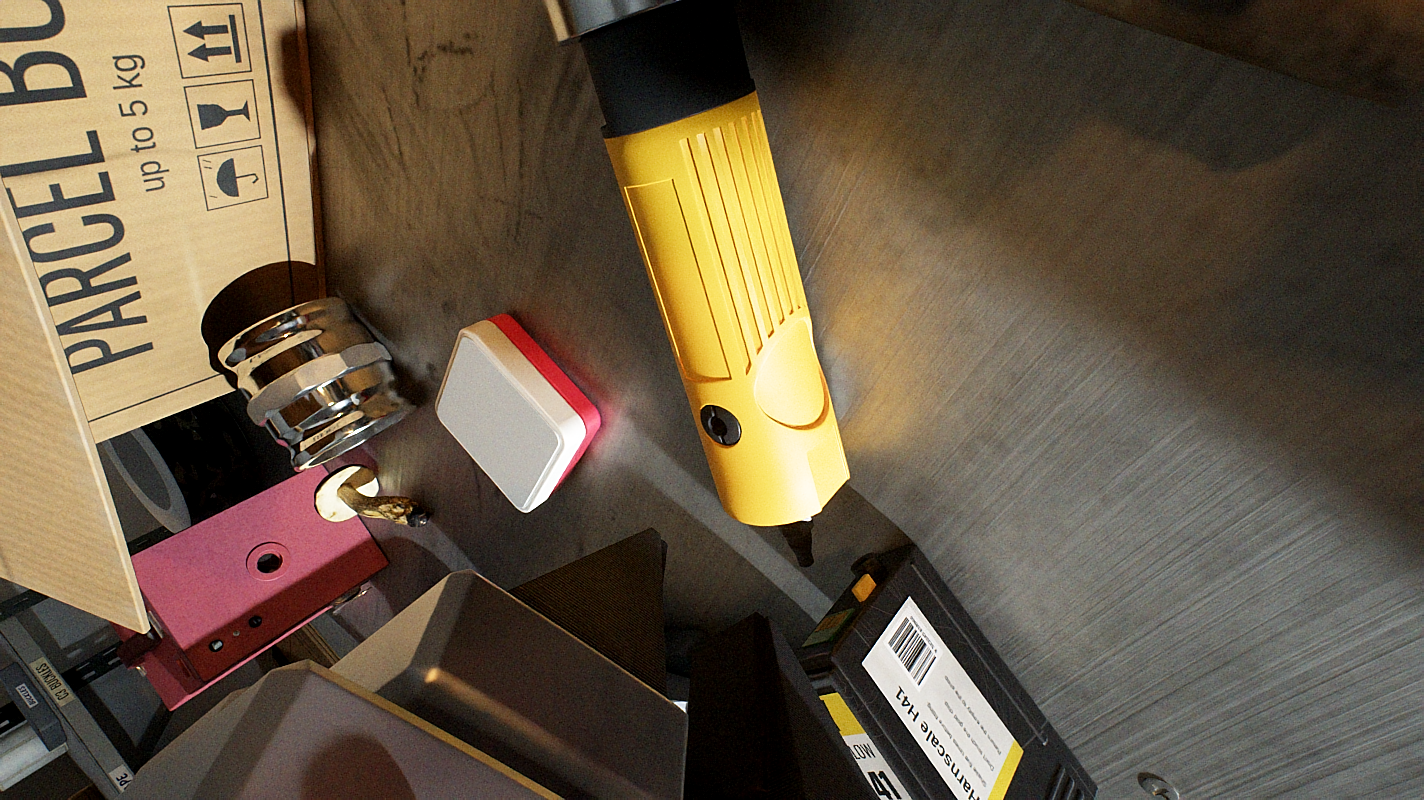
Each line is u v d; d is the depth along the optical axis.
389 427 0.424
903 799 0.208
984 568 0.235
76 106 0.294
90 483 0.268
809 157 0.216
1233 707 0.208
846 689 0.209
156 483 0.634
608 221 0.274
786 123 0.216
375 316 0.405
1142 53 0.163
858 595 0.229
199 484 0.576
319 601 0.497
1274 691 0.200
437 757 0.051
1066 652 0.230
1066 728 0.241
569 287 0.302
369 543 0.524
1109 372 0.191
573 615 0.081
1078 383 0.196
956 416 0.220
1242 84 0.156
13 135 0.286
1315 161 0.154
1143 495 0.198
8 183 0.294
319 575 0.502
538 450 0.320
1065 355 0.195
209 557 0.476
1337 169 0.153
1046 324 0.195
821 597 0.284
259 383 0.370
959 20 0.180
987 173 0.189
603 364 0.308
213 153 0.337
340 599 0.512
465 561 0.458
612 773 0.068
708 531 0.309
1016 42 0.175
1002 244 0.193
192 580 0.468
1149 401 0.188
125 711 1.965
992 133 0.185
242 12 0.315
